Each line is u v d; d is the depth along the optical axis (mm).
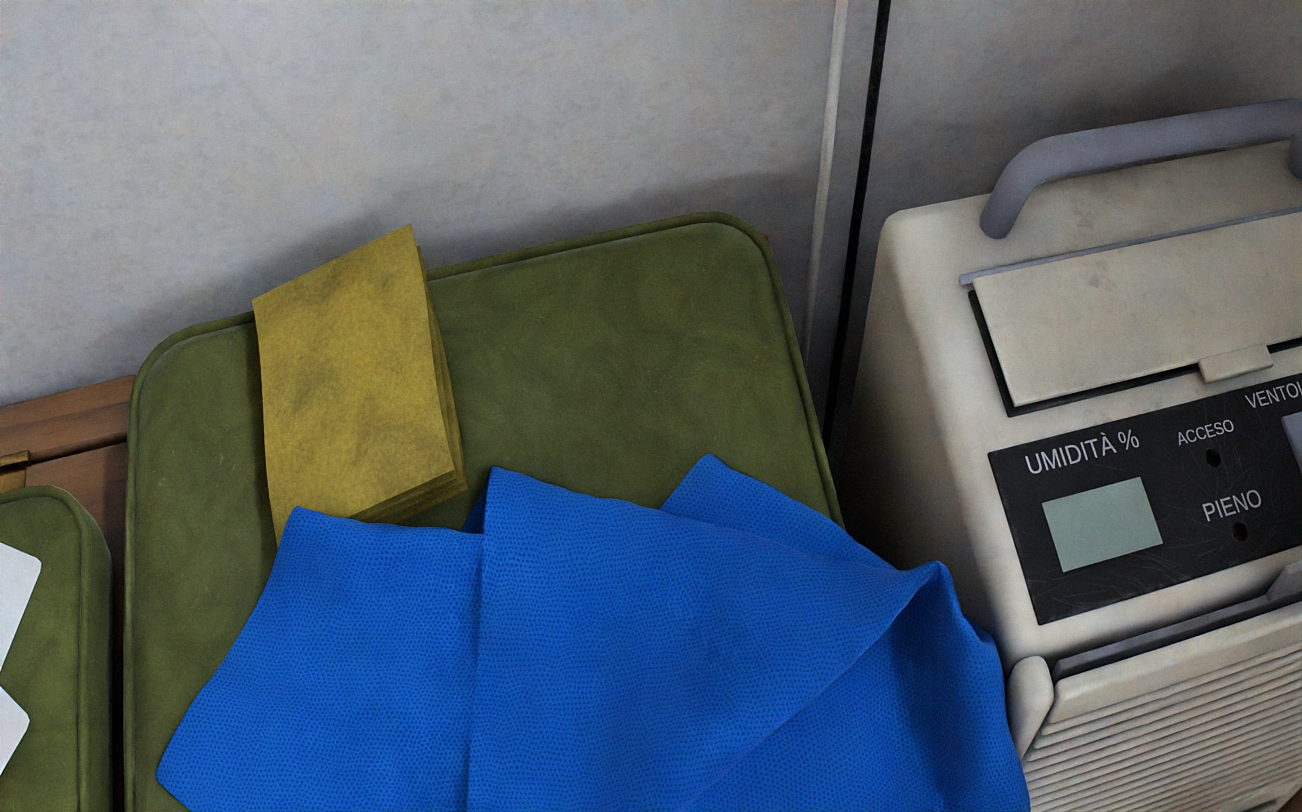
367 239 663
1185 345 561
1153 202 609
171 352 632
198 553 576
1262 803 802
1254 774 699
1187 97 719
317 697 544
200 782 524
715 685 520
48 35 518
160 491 590
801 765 522
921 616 541
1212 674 528
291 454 582
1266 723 618
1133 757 596
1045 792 593
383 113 603
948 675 515
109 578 603
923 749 531
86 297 642
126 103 558
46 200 586
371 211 649
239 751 530
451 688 545
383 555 556
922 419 586
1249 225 593
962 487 546
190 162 594
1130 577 517
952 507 559
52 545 578
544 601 557
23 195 580
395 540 559
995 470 541
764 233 710
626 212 694
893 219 608
